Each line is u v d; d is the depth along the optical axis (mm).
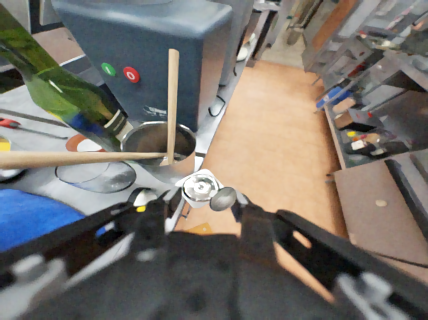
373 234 790
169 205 88
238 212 89
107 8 151
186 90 226
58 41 1169
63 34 1183
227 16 222
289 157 1461
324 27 2709
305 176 1345
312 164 1442
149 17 150
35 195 229
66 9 155
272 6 1808
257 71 2590
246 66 2638
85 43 187
